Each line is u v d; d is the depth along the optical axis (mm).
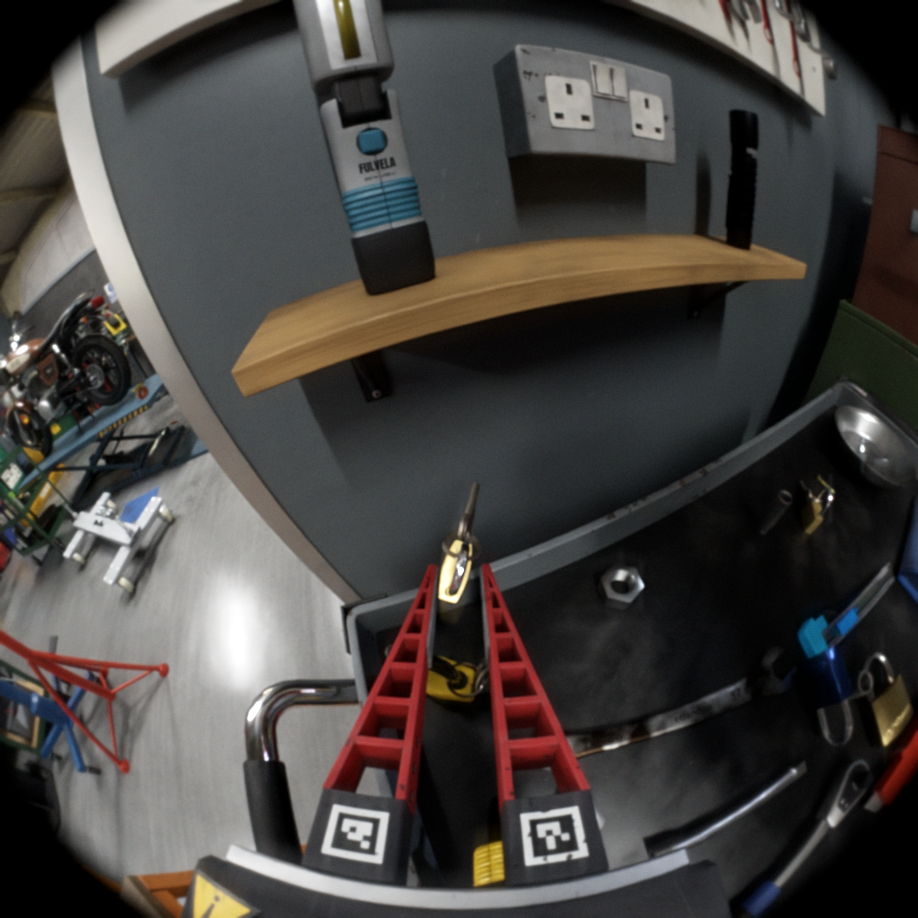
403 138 130
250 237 187
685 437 518
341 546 423
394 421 329
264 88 118
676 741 141
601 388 384
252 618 1084
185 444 2168
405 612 235
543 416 384
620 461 492
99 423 1643
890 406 272
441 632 237
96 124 72
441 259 234
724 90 157
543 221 243
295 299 229
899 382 243
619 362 366
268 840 84
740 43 95
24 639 841
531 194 225
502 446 394
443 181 204
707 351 401
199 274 187
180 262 175
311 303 205
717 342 396
